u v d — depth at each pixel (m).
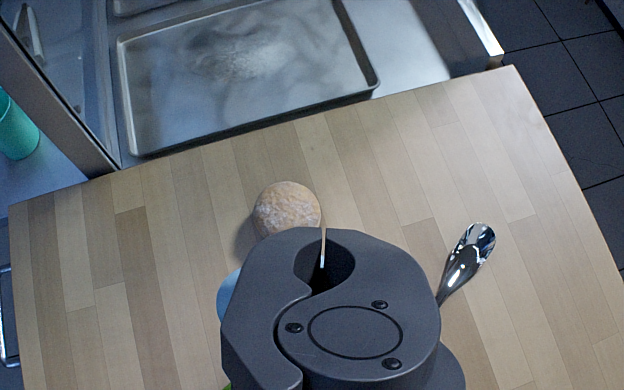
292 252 0.180
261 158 0.640
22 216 0.617
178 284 0.577
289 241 0.194
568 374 0.519
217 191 0.623
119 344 0.549
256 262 0.170
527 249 0.581
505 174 0.621
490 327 0.546
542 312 0.549
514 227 0.592
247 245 0.594
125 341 0.551
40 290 0.576
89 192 0.628
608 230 1.535
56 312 0.565
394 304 0.148
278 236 0.203
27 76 0.448
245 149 0.646
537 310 0.551
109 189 0.629
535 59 1.815
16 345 1.437
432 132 0.647
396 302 0.150
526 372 0.523
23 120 0.662
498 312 0.552
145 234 0.603
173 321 0.560
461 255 0.578
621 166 1.626
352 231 0.224
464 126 0.650
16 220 0.615
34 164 0.694
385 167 0.629
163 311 0.565
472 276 0.570
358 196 0.615
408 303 0.149
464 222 0.597
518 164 0.626
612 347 0.527
